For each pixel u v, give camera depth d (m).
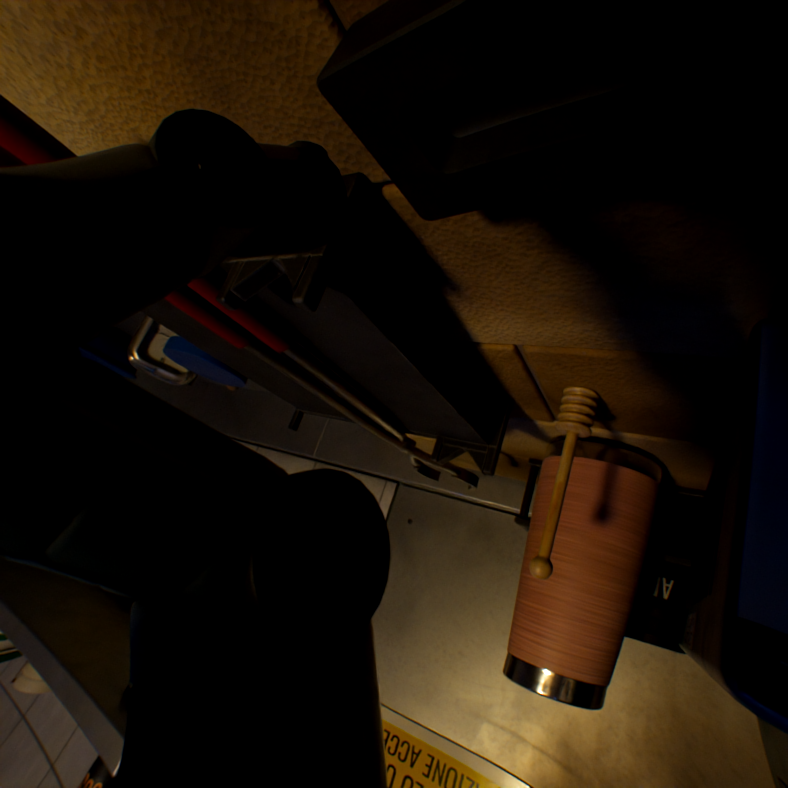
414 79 0.099
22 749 0.818
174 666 0.055
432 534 0.639
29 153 0.131
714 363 0.203
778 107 0.102
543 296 0.200
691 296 0.168
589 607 0.296
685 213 0.135
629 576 0.306
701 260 0.150
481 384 0.317
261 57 0.132
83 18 0.142
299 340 0.240
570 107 0.103
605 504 0.315
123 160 0.052
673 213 0.137
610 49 0.090
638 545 0.312
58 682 0.527
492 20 0.081
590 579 0.301
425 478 0.655
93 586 0.838
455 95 0.112
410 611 0.607
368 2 0.108
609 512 0.313
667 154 0.094
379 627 0.616
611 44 0.089
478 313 0.231
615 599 0.299
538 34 0.081
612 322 0.201
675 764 0.424
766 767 0.407
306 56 0.128
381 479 0.714
